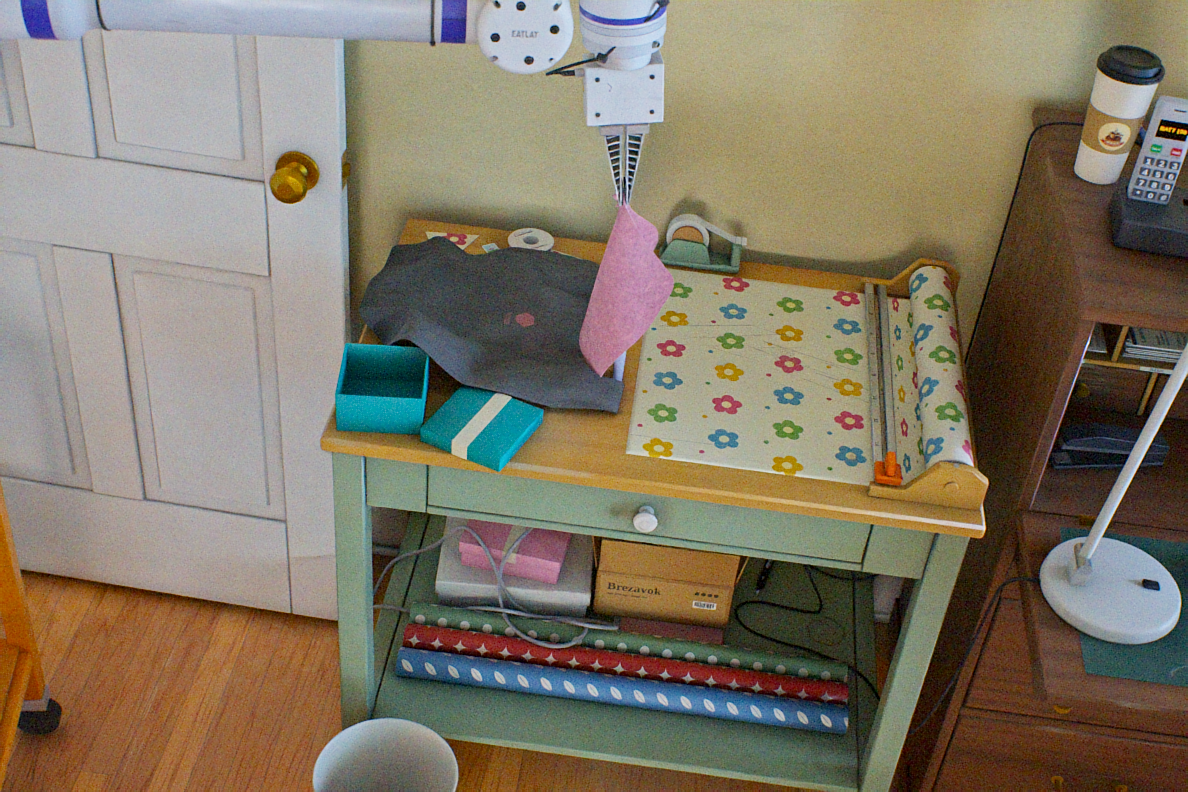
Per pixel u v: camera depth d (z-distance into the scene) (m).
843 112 2.236
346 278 2.266
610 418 2.039
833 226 2.356
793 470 1.987
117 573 2.710
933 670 2.388
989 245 2.348
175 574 2.691
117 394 2.448
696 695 2.363
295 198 2.103
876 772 2.264
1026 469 1.973
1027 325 2.073
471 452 1.939
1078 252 1.859
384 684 2.380
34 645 2.374
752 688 2.395
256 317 2.322
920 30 2.147
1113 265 1.843
